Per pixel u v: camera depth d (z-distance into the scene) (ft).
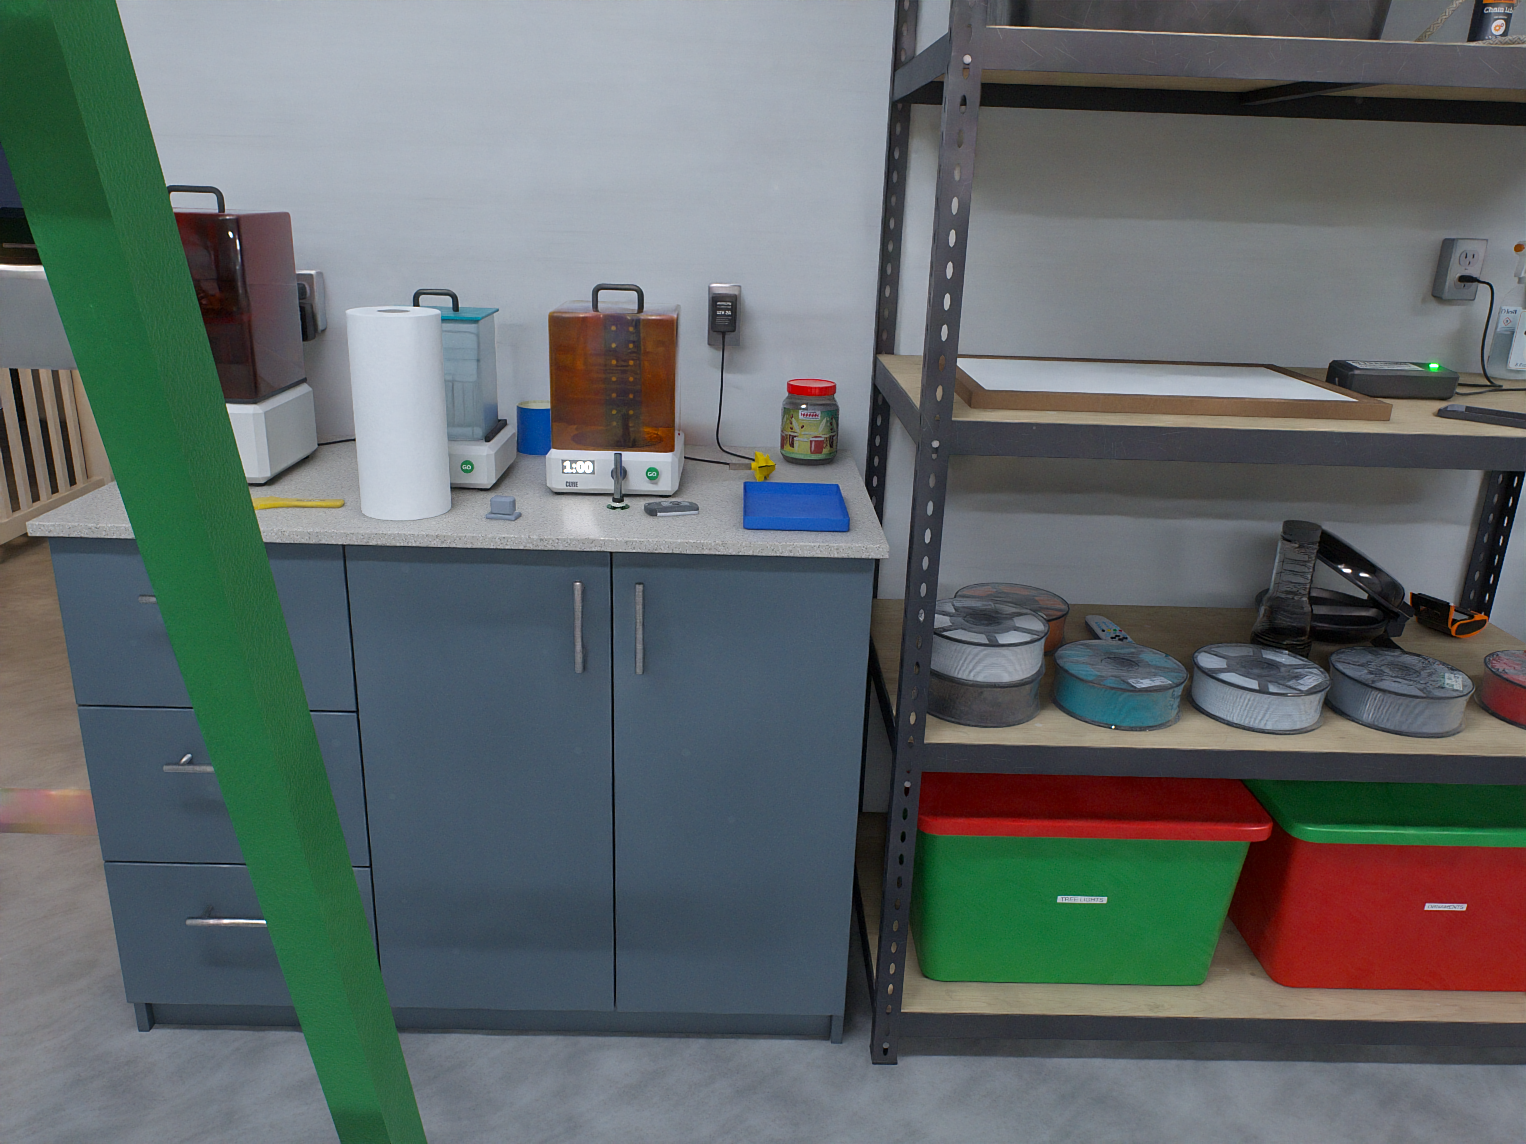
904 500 7.122
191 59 6.279
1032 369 5.910
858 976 6.611
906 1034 5.900
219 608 1.167
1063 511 7.159
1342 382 5.811
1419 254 6.695
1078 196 6.568
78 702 5.332
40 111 0.919
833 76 6.350
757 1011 5.932
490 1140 5.398
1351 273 6.724
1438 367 5.841
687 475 6.201
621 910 5.728
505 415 6.921
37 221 0.964
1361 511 7.185
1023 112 6.422
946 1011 5.873
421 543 5.061
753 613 5.238
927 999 5.953
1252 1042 5.946
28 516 13.088
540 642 5.269
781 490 5.866
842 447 7.011
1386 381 5.742
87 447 14.510
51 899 7.053
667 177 6.505
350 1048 1.535
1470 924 5.978
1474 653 6.680
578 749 5.444
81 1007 6.159
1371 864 5.824
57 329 1.094
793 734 5.434
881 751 7.668
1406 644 6.783
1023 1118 5.634
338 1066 1.555
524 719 5.391
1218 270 6.709
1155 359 6.868
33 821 7.851
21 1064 5.756
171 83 6.316
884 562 7.249
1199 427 4.924
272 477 5.873
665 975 5.854
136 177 1.001
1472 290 6.612
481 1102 5.618
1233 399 5.154
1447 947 6.035
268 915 1.401
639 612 5.090
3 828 7.774
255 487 5.677
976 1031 5.900
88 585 5.153
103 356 1.026
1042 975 6.078
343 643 5.258
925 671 5.251
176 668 5.285
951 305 4.734
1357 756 5.429
